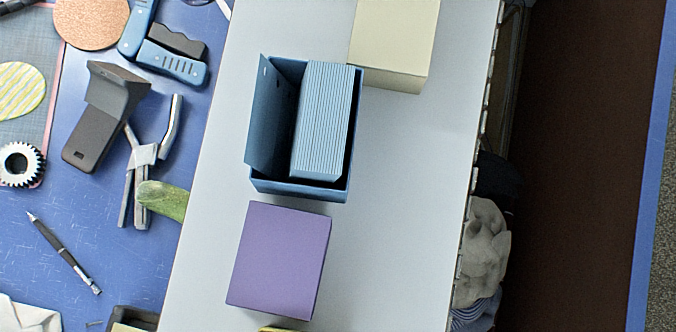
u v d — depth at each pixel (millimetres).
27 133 984
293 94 421
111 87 948
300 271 381
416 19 402
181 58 985
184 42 992
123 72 960
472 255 1288
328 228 385
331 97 367
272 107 391
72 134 972
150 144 958
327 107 366
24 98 990
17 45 1006
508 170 1389
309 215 387
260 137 378
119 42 986
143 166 956
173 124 970
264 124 382
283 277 381
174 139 973
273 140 397
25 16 1014
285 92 409
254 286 380
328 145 363
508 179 1373
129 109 956
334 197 398
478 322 1394
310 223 386
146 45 987
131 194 964
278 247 383
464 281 1315
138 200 921
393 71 397
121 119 952
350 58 398
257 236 384
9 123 987
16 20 1012
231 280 380
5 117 985
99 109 968
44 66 1001
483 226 1313
